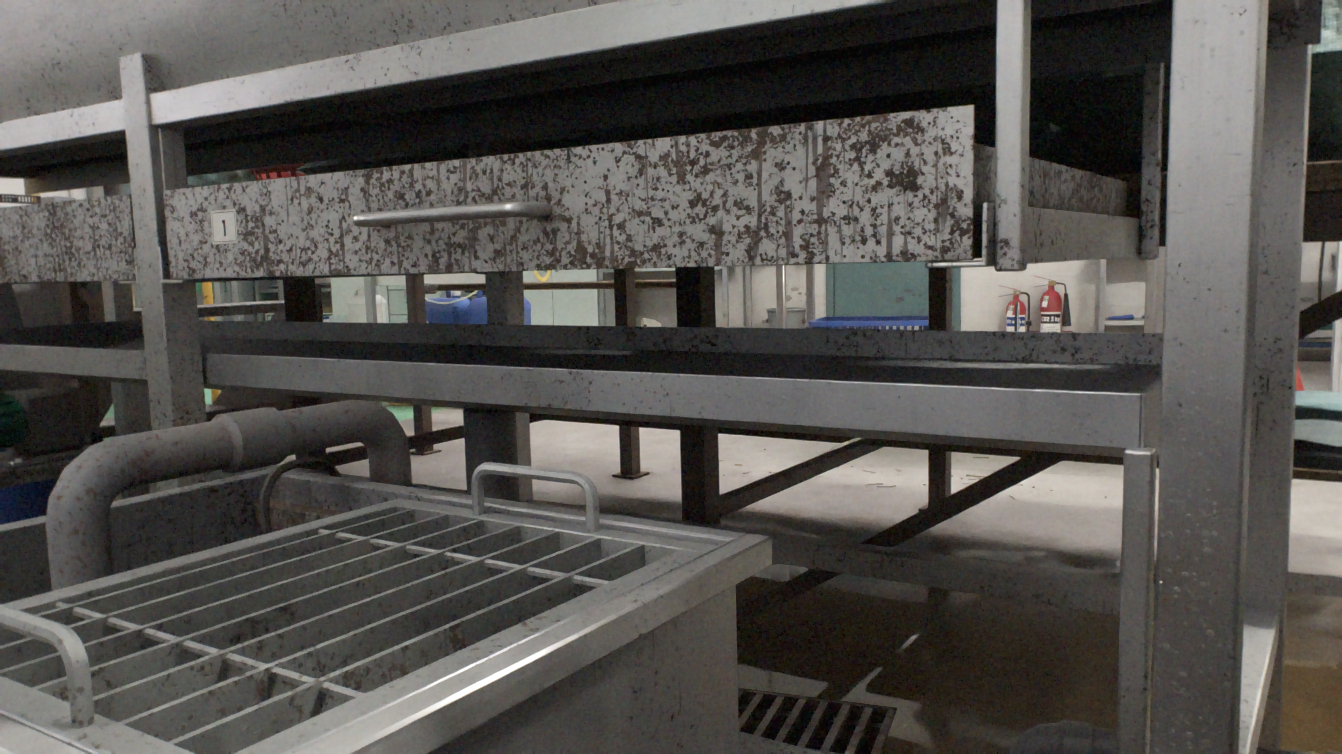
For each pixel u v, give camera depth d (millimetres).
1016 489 3095
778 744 935
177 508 963
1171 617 706
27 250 1509
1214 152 661
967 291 7234
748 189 853
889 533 1617
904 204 782
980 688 1691
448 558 756
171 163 1328
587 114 1532
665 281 3366
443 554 758
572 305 7644
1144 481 748
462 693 495
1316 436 1935
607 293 7722
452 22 1031
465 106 1671
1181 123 669
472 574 727
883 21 956
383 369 1191
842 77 1309
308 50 1151
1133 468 751
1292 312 1201
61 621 651
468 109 1663
